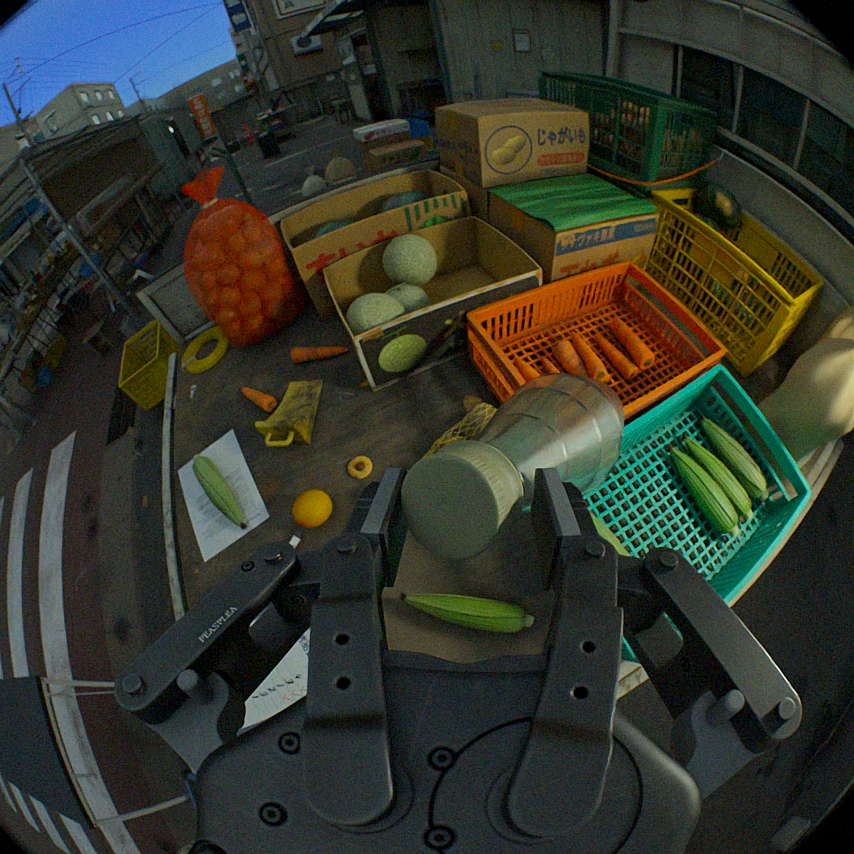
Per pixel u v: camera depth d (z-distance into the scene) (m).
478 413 0.709
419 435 0.774
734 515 0.482
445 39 2.091
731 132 0.472
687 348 0.761
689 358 0.692
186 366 1.042
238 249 0.783
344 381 0.889
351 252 0.873
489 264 0.959
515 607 0.526
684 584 0.057
